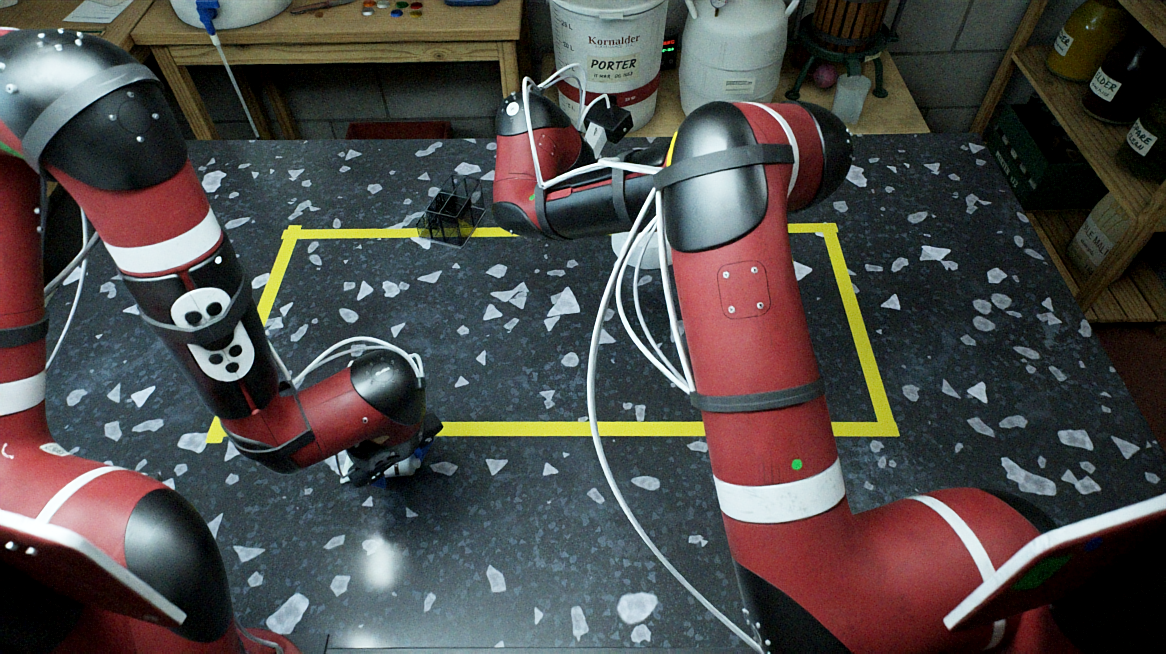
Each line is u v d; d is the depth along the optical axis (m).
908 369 1.241
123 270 0.632
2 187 0.654
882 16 2.133
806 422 0.577
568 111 2.191
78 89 0.532
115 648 0.618
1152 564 0.468
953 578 0.597
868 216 1.489
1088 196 2.479
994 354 1.259
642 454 1.143
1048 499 1.086
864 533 0.617
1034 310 1.321
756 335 0.569
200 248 0.638
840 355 1.262
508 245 1.451
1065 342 1.273
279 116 2.636
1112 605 0.507
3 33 0.578
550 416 1.191
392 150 1.656
